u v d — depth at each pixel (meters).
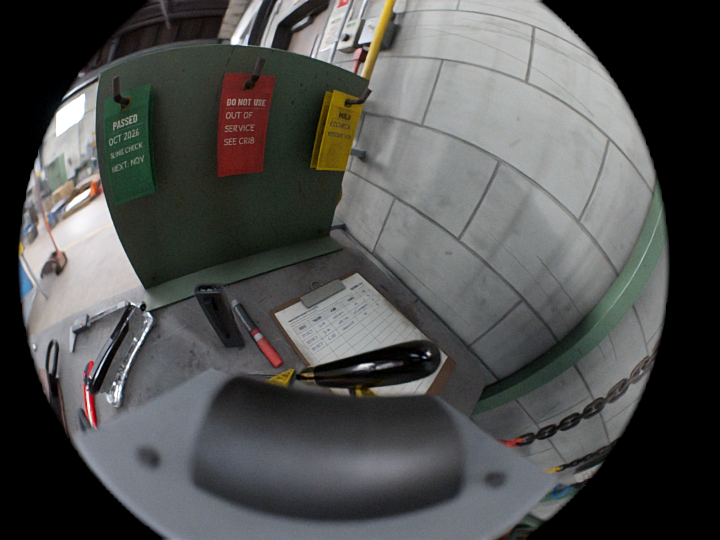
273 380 0.114
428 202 0.405
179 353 0.200
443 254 0.412
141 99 0.061
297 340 0.285
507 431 0.279
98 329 0.123
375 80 0.371
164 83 0.082
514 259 0.277
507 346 0.309
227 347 0.242
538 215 0.215
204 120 0.168
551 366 0.174
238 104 0.157
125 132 0.071
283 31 0.640
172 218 0.224
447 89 0.254
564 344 0.166
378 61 0.330
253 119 0.185
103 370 0.071
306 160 0.332
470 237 0.348
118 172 0.091
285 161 0.307
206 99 0.146
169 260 0.257
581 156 0.094
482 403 0.316
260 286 0.349
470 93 0.222
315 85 0.228
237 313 0.281
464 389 0.266
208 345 0.231
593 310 0.117
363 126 0.470
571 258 0.169
